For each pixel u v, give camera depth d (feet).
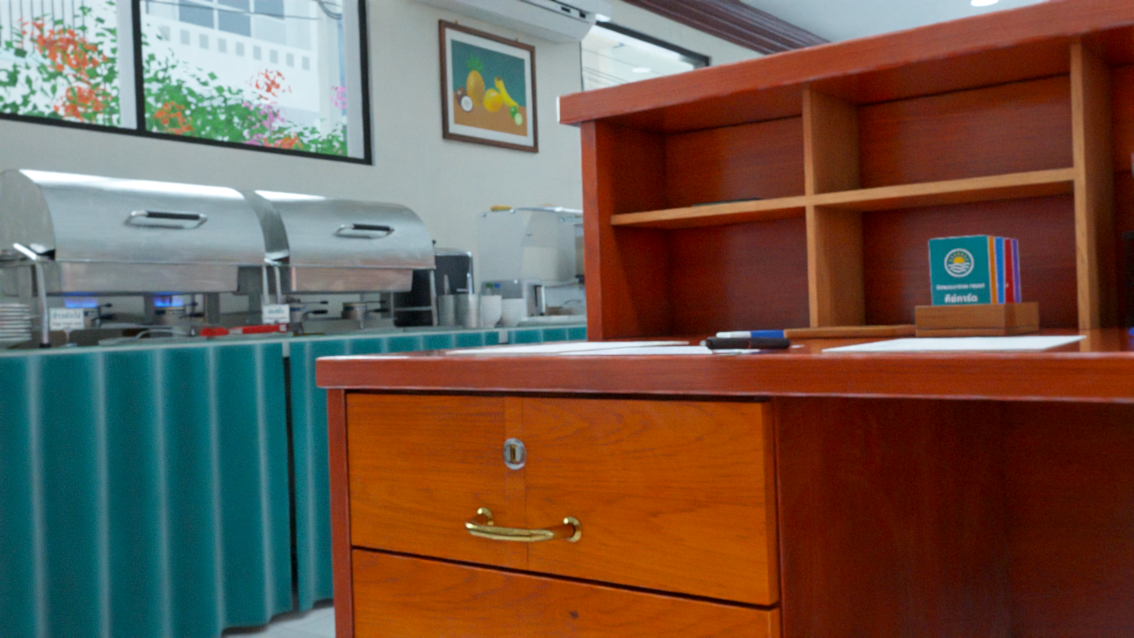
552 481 2.985
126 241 9.068
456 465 3.201
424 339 10.992
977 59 3.781
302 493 9.521
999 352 2.258
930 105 4.384
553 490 2.984
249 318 10.959
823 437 2.868
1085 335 3.079
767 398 2.659
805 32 23.885
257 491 9.101
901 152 4.458
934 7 22.454
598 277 4.667
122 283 9.219
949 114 4.339
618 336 4.767
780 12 22.348
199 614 8.691
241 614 9.091
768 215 4.561
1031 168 4.160
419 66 14.477
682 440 2.732
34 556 7.601
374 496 3.415
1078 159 3.610
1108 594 4.035
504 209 13.246
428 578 3.280
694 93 4.325
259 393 9.271
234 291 10.139
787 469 2.688
